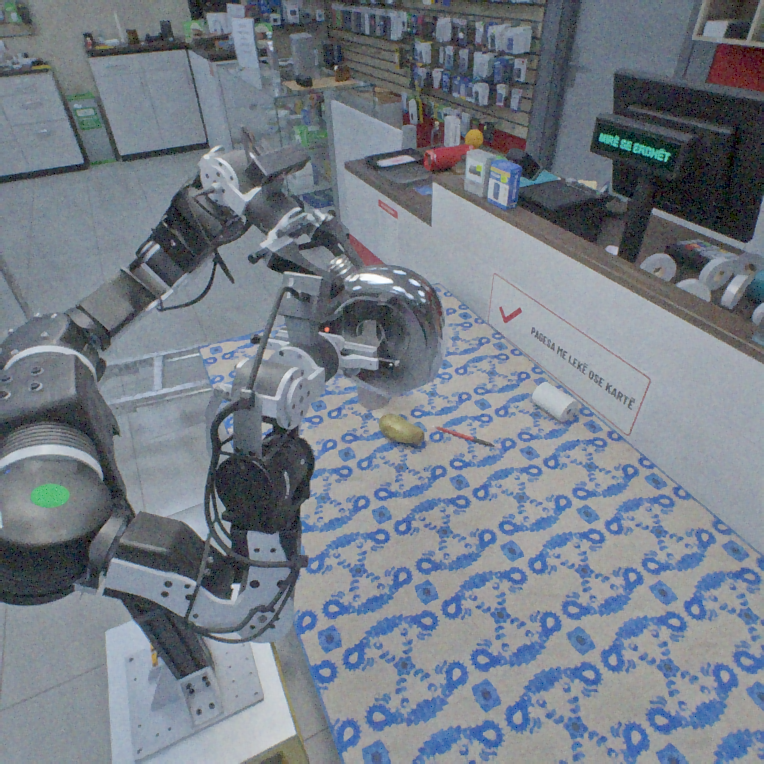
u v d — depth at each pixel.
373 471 1.034
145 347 2.773
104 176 5.065
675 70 2.596
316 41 5.935
